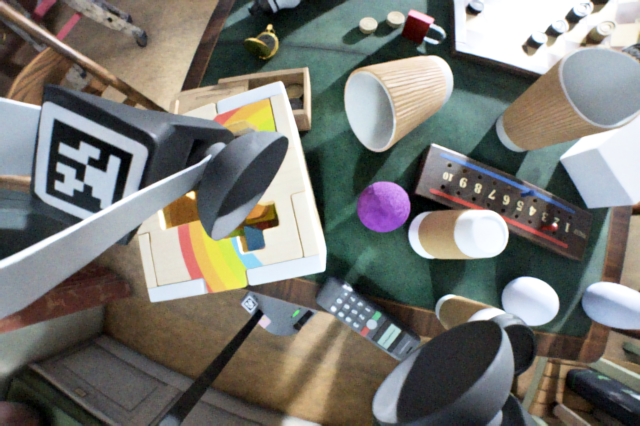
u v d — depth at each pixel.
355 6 0.285
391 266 0.263
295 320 0.830
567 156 0.228
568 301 0.231
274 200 0.130
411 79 0.181
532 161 0.246
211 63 0.308
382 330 0.236
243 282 0.130
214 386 1.020
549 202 0.226
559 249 0.222
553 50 0.236
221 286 0.131
